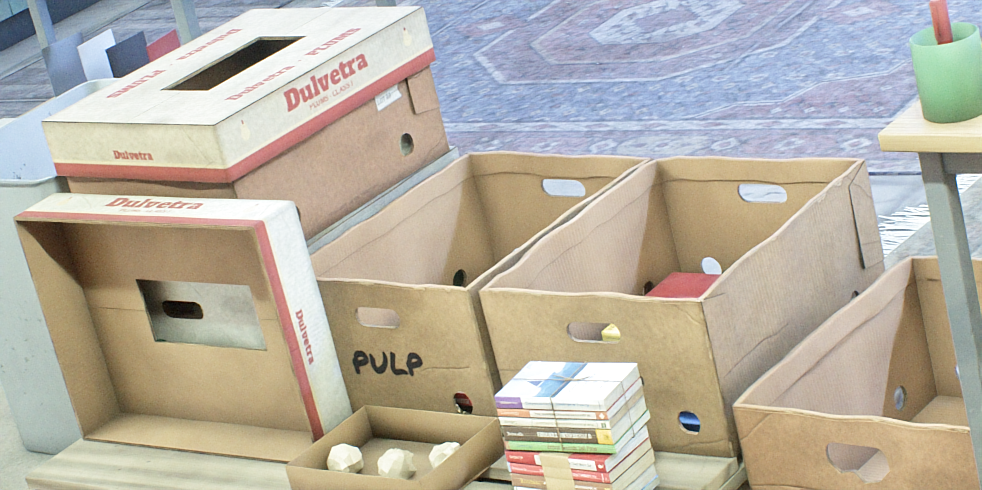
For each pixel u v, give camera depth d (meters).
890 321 3.898
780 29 5.983
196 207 3.978
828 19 5.969
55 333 4.229
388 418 3.981
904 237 4.653
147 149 4.097
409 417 3.952
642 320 3.656
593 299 3.702
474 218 4.440
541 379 3.627
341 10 4.444
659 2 6.423
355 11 4.416
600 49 6.166
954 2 5.868
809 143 5.225
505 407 3.614
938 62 2.966
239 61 4.564
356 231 4.203
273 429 4.135
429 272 4.356
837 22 5.932
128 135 4.111
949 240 3.058
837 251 3.891
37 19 6.103
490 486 3.772
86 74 5.888
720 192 4.136
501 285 3.848
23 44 7.576
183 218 3.941
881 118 5.265
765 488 3.623
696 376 3.649
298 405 4.078
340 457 3.887
